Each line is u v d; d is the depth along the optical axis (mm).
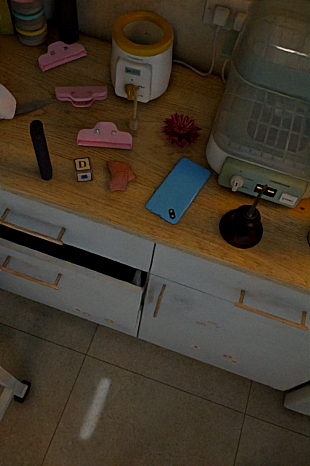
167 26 853
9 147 850
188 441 1408
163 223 801
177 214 802
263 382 1413
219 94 969
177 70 993
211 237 796
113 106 925
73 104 911
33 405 1417
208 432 1426
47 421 1398
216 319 1057
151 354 1528
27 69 953
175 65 1000
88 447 1374
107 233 847
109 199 815
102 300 1051
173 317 1154
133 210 808
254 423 1452
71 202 804
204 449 1401
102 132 866
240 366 1342
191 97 957
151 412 1439
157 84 894
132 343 1540
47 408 1417
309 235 804
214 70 1004
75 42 1006
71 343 1522
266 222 822
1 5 934
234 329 1075
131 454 1376
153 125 910
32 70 952
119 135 868
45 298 1420
